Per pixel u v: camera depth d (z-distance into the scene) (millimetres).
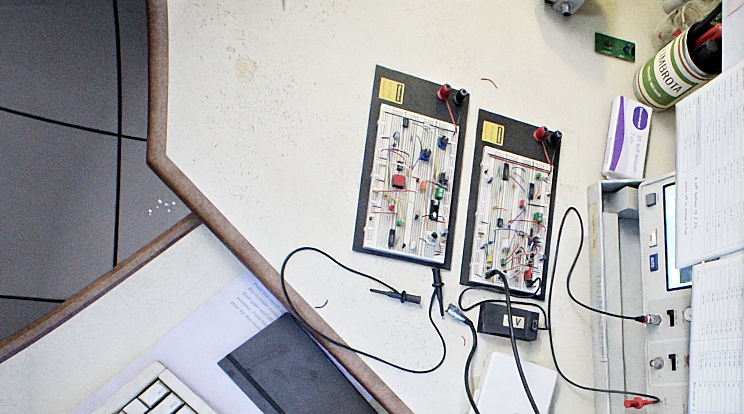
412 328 749
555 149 819
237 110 677
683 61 791
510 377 773
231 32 676
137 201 1283
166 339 723
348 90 725
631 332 870
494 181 784
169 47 653
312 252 706
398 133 722
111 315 702
